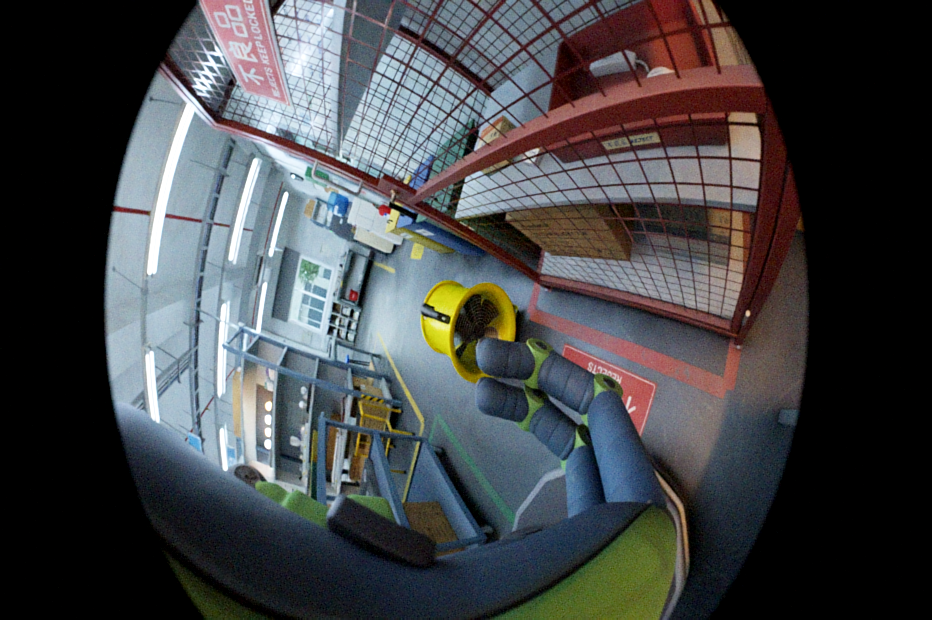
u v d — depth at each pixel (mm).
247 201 2295
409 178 1820
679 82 90
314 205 4634
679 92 94
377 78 978
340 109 397
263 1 99
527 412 105
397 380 2706
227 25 104
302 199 5537
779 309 213
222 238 2599
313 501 280
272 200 3203
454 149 1052
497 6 126
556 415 100
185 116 625
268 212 3172
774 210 69
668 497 335
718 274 397
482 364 105
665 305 537
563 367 99
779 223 68
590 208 563
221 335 2246
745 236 307
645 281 635
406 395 2388
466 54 696
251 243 3011
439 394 1832
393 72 921
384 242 4113
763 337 266
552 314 1097
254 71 212
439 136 1390
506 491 1058
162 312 1014
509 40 605
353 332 6436
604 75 350
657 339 635
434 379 1951
